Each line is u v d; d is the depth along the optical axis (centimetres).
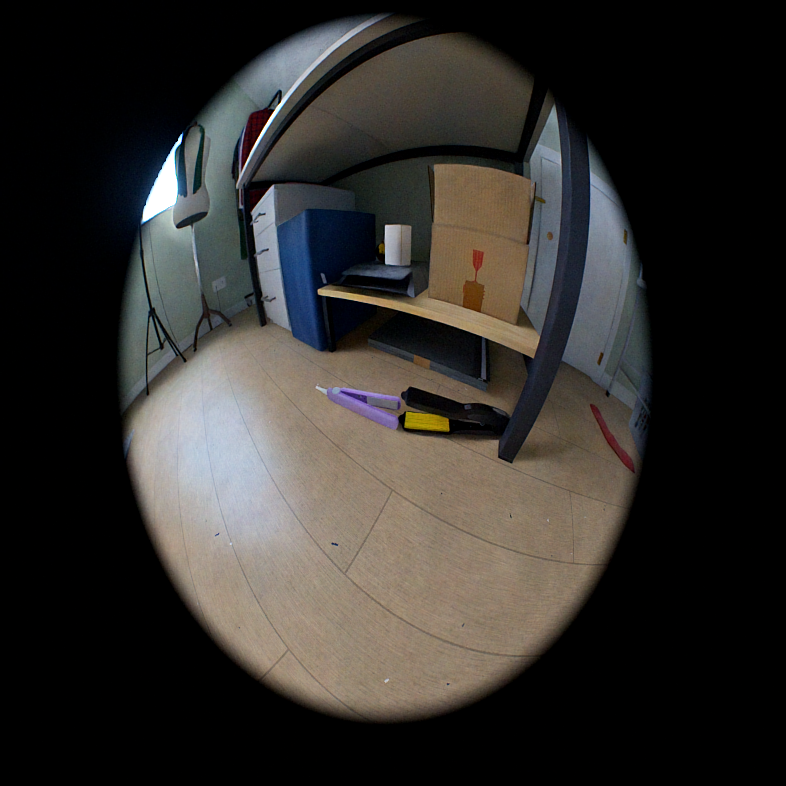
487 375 47.3
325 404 44.2
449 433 35.7
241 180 45.5
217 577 10.1
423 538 22.1
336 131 41.0
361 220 62.5
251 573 14.0
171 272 52.2
